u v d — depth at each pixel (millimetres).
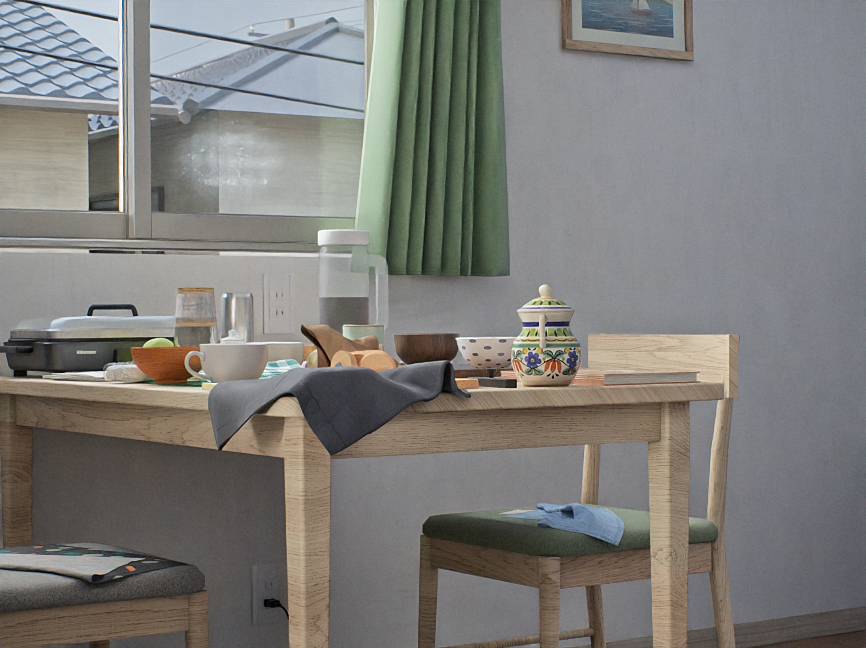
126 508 3423
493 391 2418
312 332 2630
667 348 3331
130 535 3428
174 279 3480
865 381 4550
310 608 2315
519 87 3943
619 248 4101
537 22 3971
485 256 3817
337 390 2281
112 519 3407
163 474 3466
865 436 4550
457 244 3755
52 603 2441
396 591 3763
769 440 4363
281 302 3603
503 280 3918
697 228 4233
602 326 4073
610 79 4087
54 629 2462
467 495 3865
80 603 2468
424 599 3231
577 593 4032
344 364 2542
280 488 3610
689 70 4220
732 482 4295
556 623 2933
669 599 2657
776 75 4378
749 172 4327
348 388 2291
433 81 3751
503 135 3828
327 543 2327
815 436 4451
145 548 3445
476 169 3823
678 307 4200
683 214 4209
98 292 3392
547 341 2518
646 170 4146
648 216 4149
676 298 4197
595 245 4062
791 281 4405
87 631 2489
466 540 3110
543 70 3980
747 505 4322
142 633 2535
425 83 3707
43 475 3330
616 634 4095
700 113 4239
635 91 4128
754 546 4335
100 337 3085
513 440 2510
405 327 3777
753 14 4335
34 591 2431
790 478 4403
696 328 4231
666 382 2623
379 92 3677
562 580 2953
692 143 4225
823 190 4467
